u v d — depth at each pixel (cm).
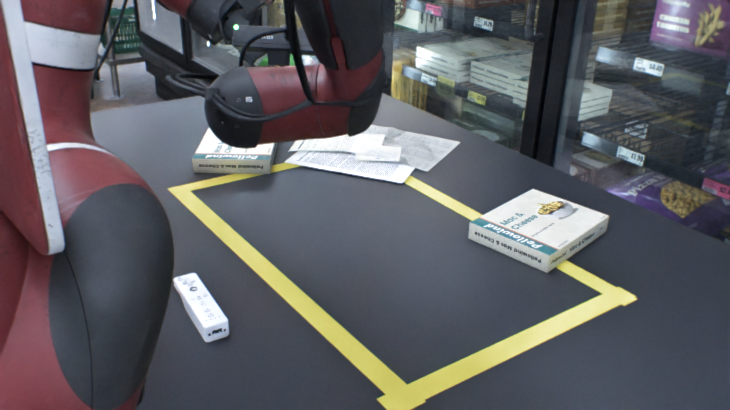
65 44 56.7
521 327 103.4
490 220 126.7
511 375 93.5
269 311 105.3
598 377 93.7
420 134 175.8
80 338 43.3
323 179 149.6
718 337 102.5
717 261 122.6
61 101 57.9
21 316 43.0
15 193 33.4
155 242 47.2
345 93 73.1
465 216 135.6
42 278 43.5
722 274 118.7
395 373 93.3
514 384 91.9
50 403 43.1
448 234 128.8
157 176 148.6
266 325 102.1
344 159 158.8
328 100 75.3
